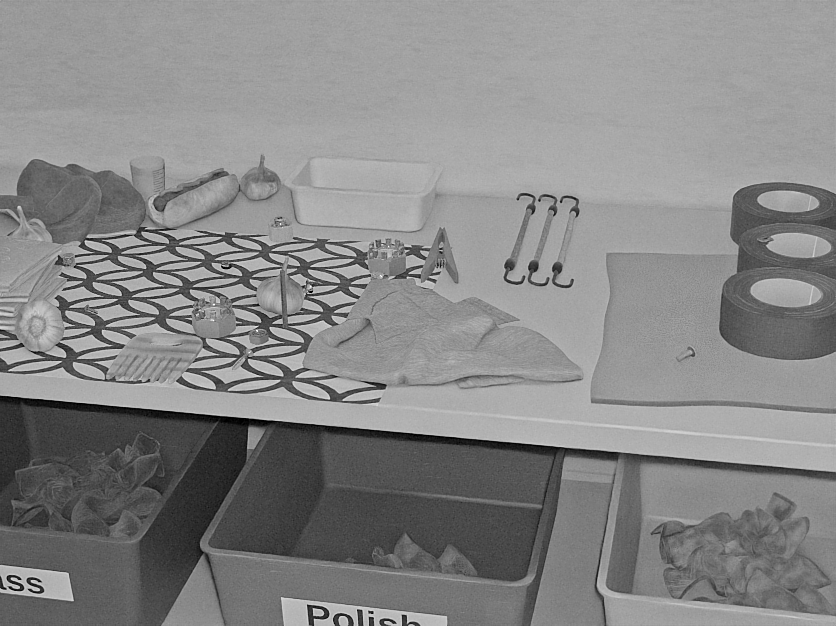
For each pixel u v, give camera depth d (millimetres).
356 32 2102
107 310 1839
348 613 1812
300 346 1743
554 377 1645
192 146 2228
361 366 1668
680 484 2177
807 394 1617
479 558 2121
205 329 1761
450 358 1661
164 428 2324
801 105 2017
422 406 1614
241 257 1977
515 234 2035
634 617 1725
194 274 1931
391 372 1642
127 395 1681
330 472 2288
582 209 2112
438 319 1782
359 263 1954
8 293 1781
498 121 2114
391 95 2130
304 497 2194
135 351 1726
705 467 2160
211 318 1755
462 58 2086
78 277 1928
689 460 2162
